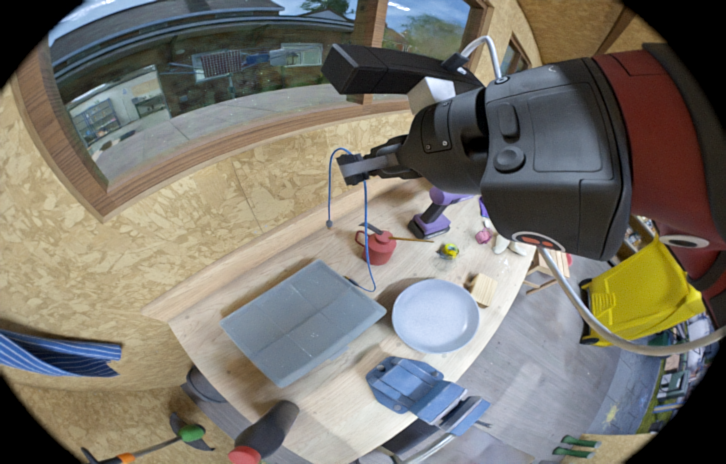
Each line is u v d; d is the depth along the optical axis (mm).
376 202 733
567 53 577
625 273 897
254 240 477
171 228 292
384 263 564
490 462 167
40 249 89
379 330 450
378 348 420
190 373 596
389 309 488
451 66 93
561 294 1421
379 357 405
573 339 1092
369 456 595
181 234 317
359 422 290
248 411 280
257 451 118
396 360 361
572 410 570
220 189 321
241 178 337
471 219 720
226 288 483
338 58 74
